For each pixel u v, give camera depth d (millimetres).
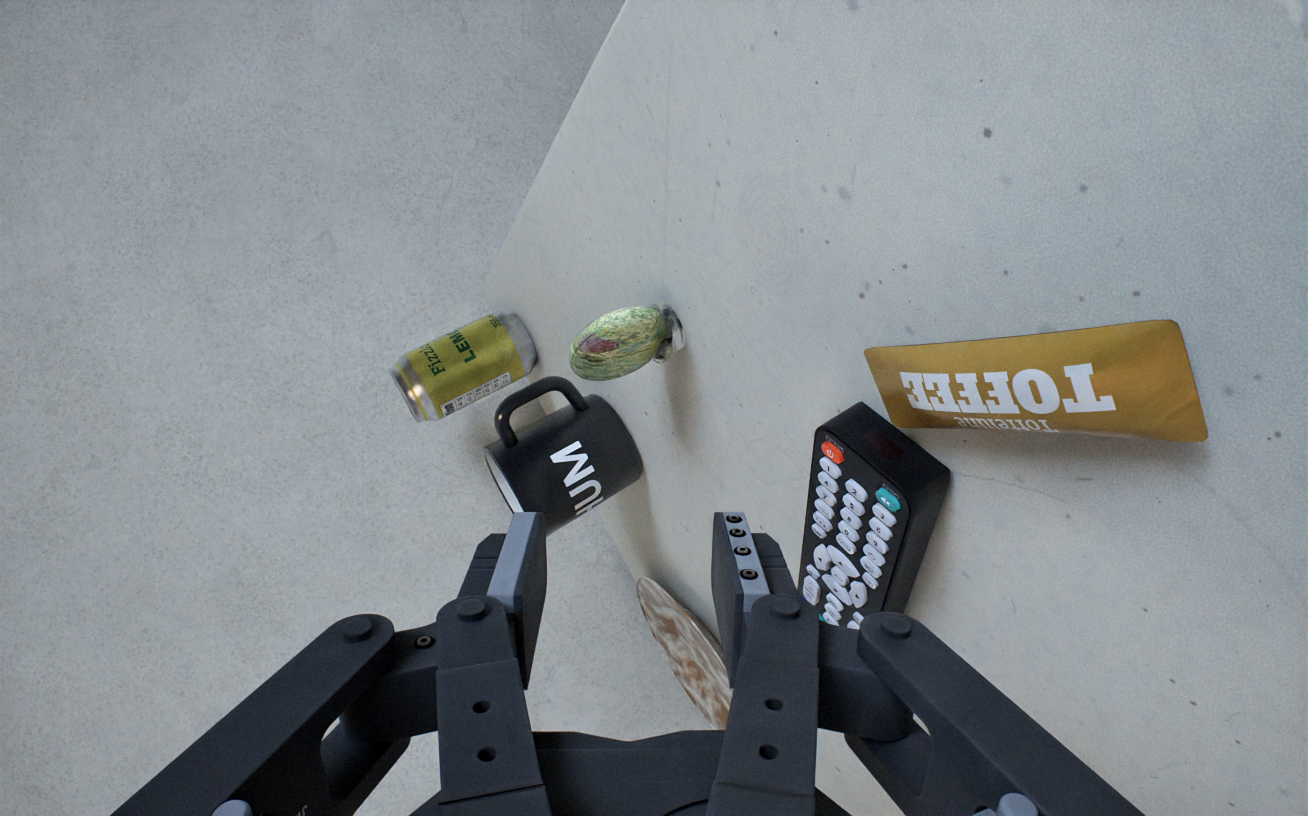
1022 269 180
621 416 533
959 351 197
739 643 139
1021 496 218
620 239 383
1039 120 156
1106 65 137
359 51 736
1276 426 140
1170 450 166
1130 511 184
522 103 794
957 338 211
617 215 372
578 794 91
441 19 768
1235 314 138
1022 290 183
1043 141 158
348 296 718
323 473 699
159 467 648
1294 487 141
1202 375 150
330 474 701
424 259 746
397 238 738
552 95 807
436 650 124
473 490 748
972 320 203
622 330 340
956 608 277
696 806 89
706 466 433
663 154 304
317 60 721
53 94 629
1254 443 146
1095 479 190
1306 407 132
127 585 630
